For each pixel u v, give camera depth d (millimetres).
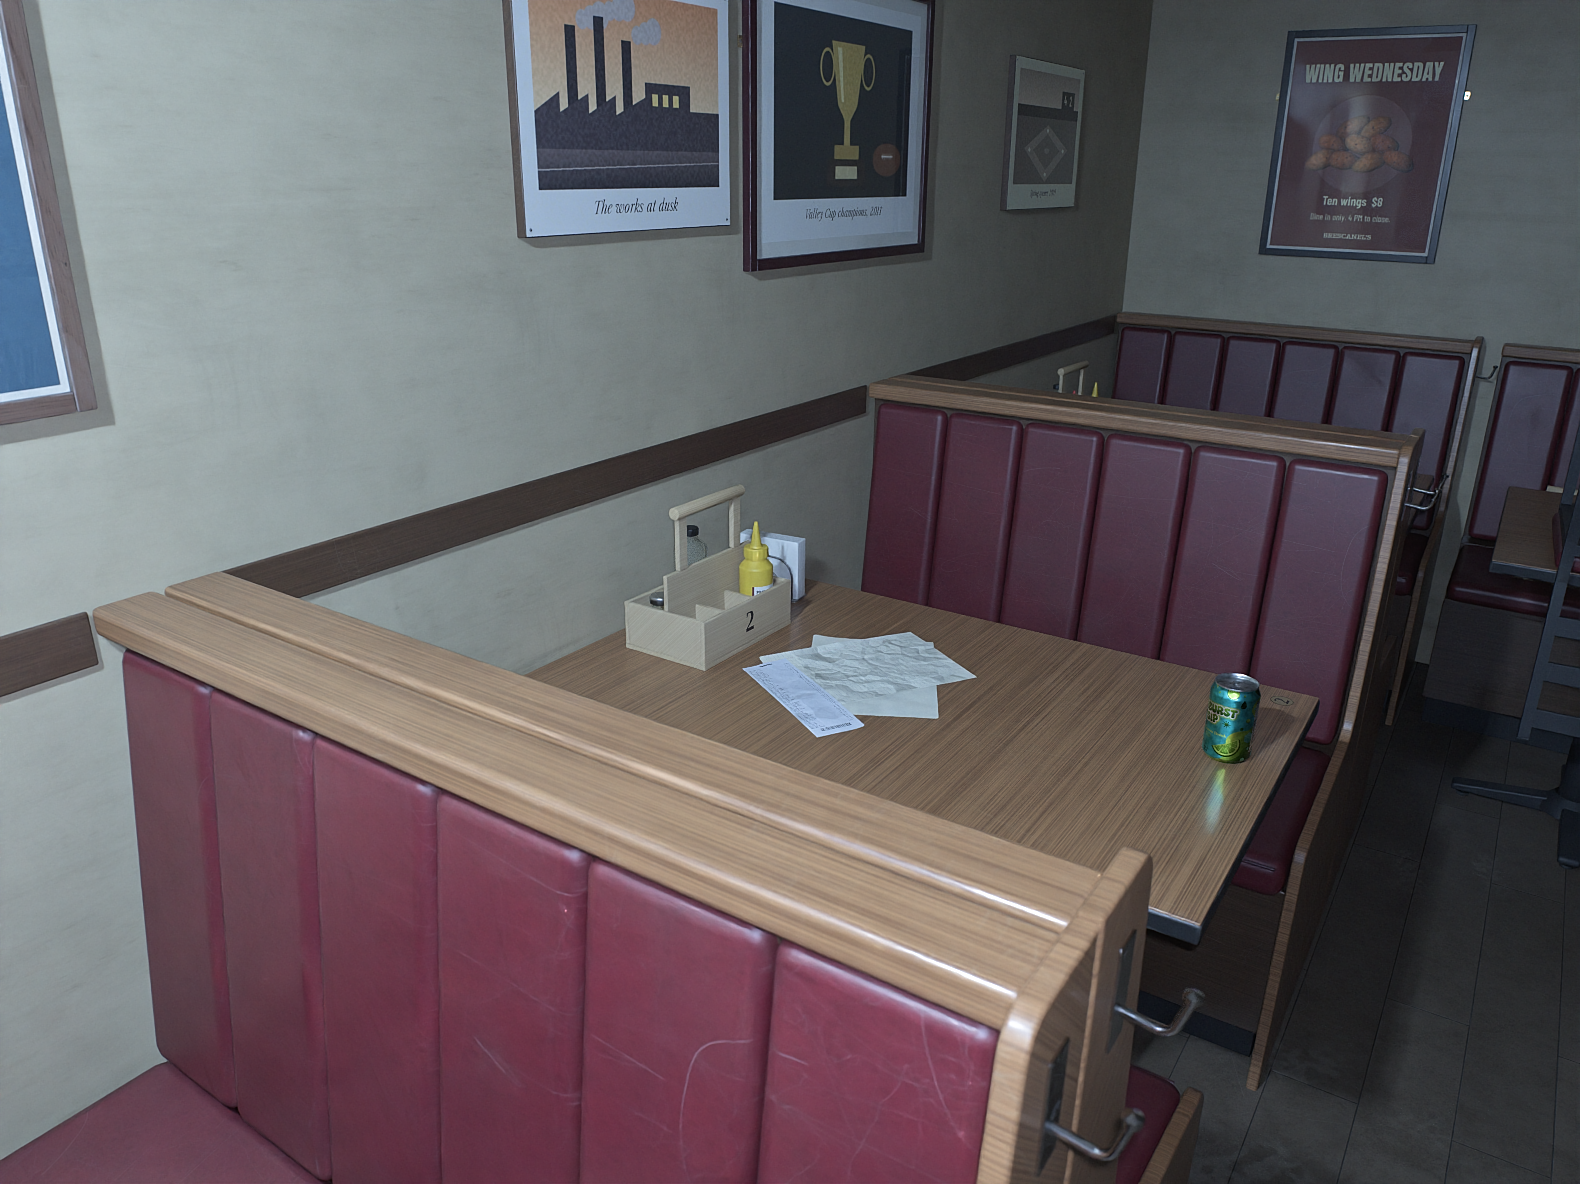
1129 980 817
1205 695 1786
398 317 1510
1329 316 3615
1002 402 2404
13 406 1124
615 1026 893
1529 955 2333
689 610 1931
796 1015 785
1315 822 1881
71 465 1201
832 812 854
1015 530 2457
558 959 918
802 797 874
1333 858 2377
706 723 1686
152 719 1234
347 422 1478
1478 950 2351
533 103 1601
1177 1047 2092
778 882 770
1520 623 3083
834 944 736
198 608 1265
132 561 1278
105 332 1203
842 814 852
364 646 1143
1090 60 3297
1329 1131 1902
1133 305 3957
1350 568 2095
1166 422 2222
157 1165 1250
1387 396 3505
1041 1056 650
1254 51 3513
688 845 811
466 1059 1014
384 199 1455
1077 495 2364
